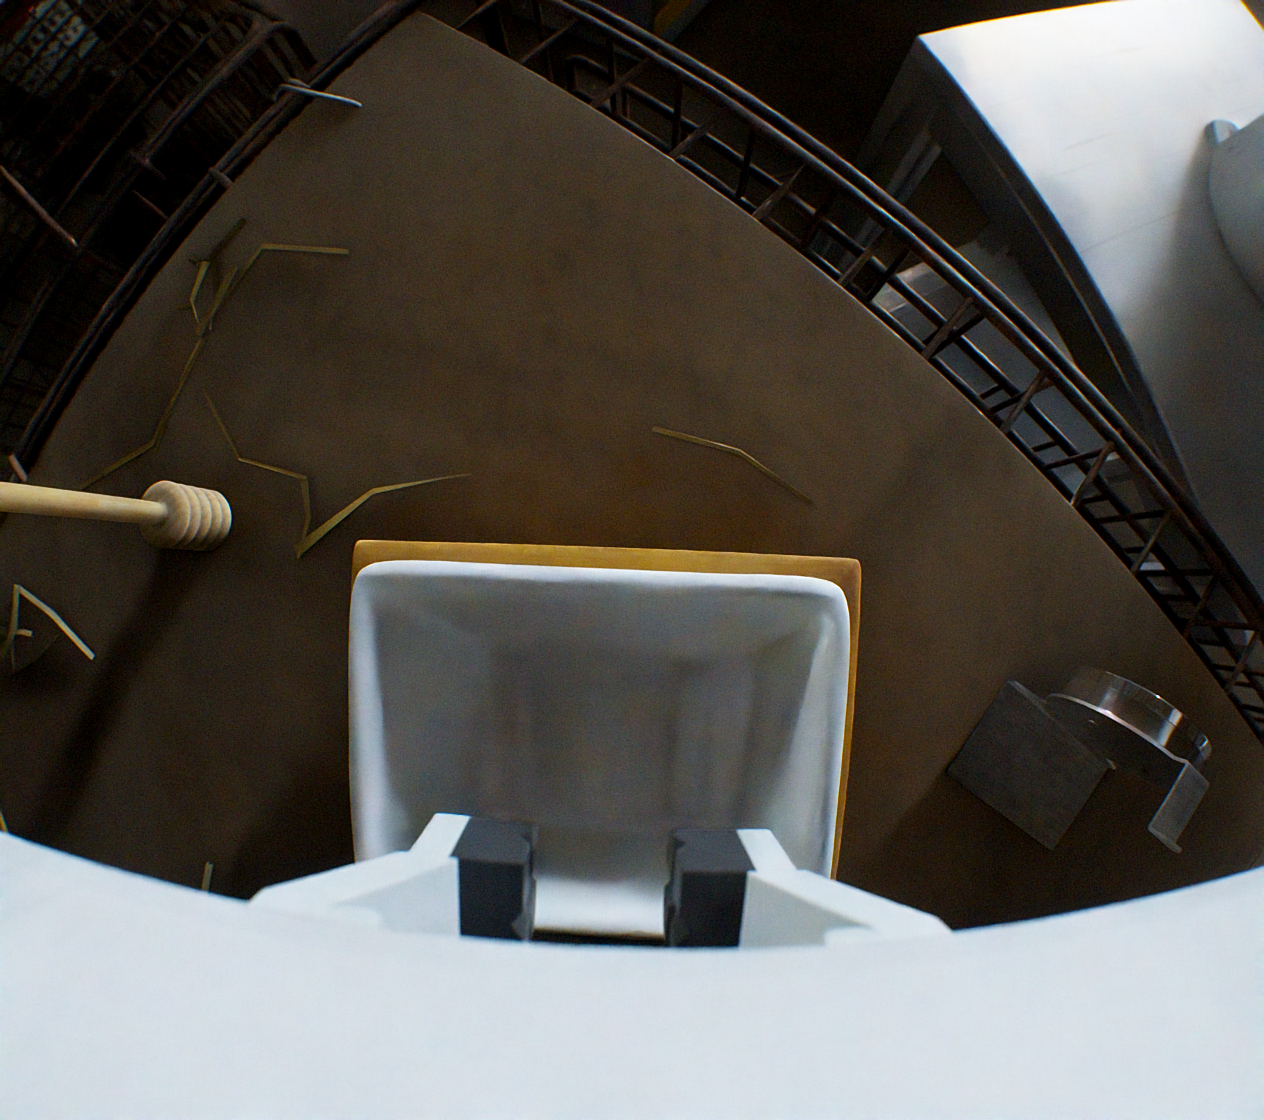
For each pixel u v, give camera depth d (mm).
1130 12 305
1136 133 304
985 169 330
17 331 220
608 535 190
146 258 203
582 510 190
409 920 65
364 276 189
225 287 185
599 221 190
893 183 427
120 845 187
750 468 190
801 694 147
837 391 191
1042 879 191
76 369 201
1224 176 290
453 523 189
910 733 190
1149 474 206
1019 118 302
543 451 189
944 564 191
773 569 153
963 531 191
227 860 187
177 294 188
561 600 143
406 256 189
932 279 838
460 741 166
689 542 190
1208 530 207
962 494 191
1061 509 191
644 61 206
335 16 979
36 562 187
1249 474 303
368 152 189
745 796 165
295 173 189
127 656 187
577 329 190
